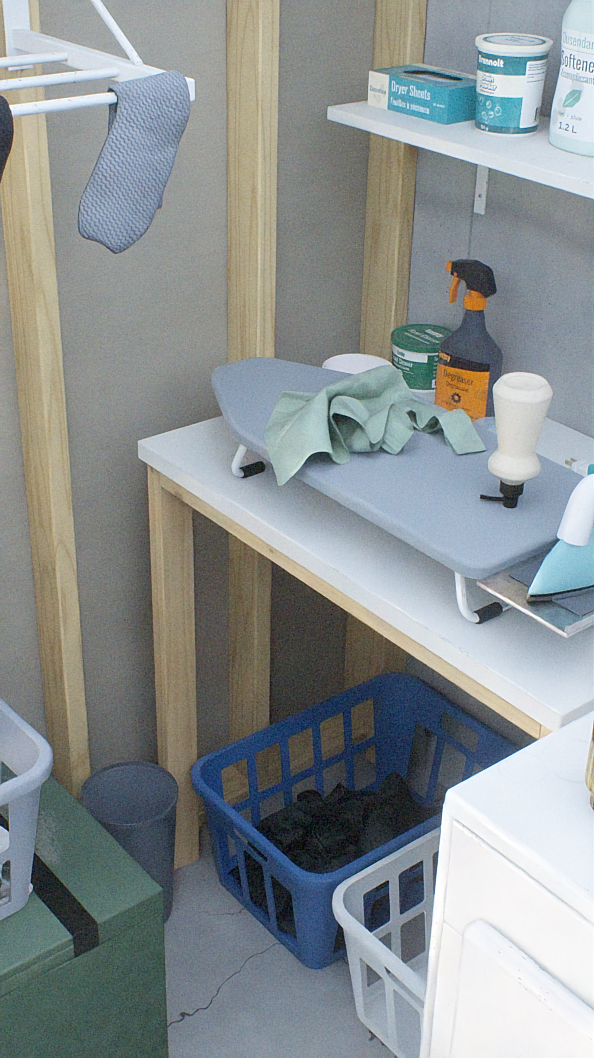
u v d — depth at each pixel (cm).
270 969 238.7
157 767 243.0
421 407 198.4
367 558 186.0
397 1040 225.6
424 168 234.4
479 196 225.0
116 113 149.6
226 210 224.6
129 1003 199.8
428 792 273.7
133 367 225.4
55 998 188.9
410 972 205.2
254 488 203.3
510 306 227.9
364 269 248.8
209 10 207.5
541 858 133.4
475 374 218.2
